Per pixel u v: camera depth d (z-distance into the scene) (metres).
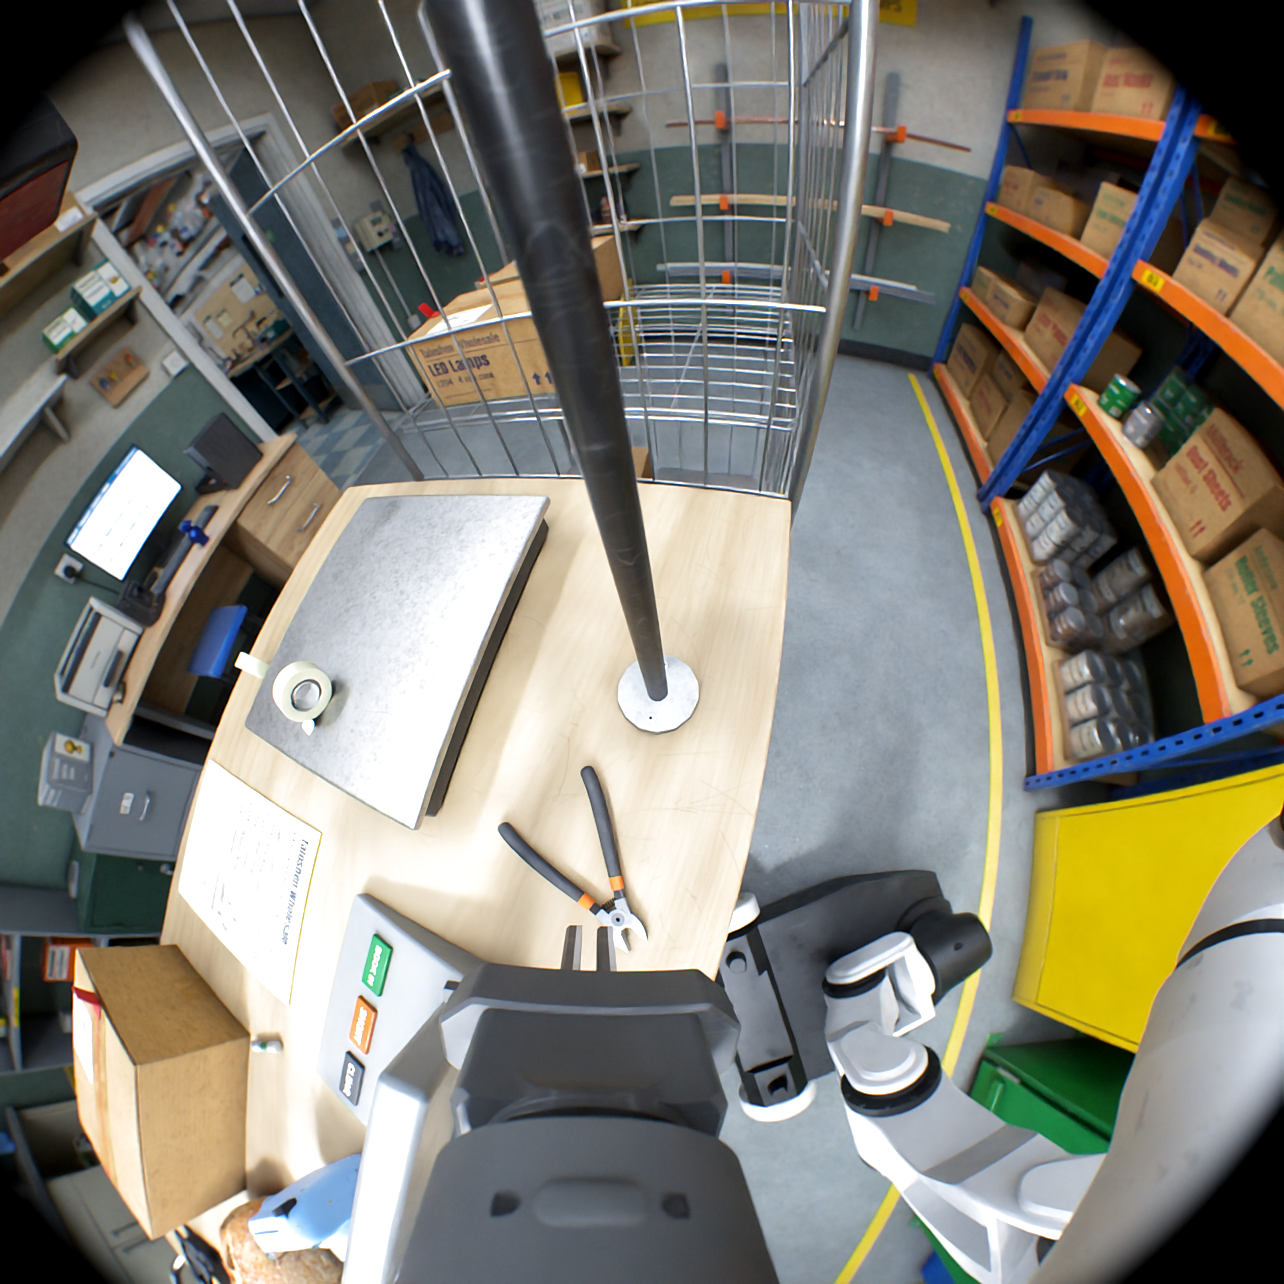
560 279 0.062
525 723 0.345
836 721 1.092
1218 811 0.238
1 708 0.475
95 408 0.643
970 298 1.113
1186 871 0.273
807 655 1.193
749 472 1.556
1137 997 0.258
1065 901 0.585
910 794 0.957
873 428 1.575
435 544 0.390
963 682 1.045
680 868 0.275
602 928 0.190
